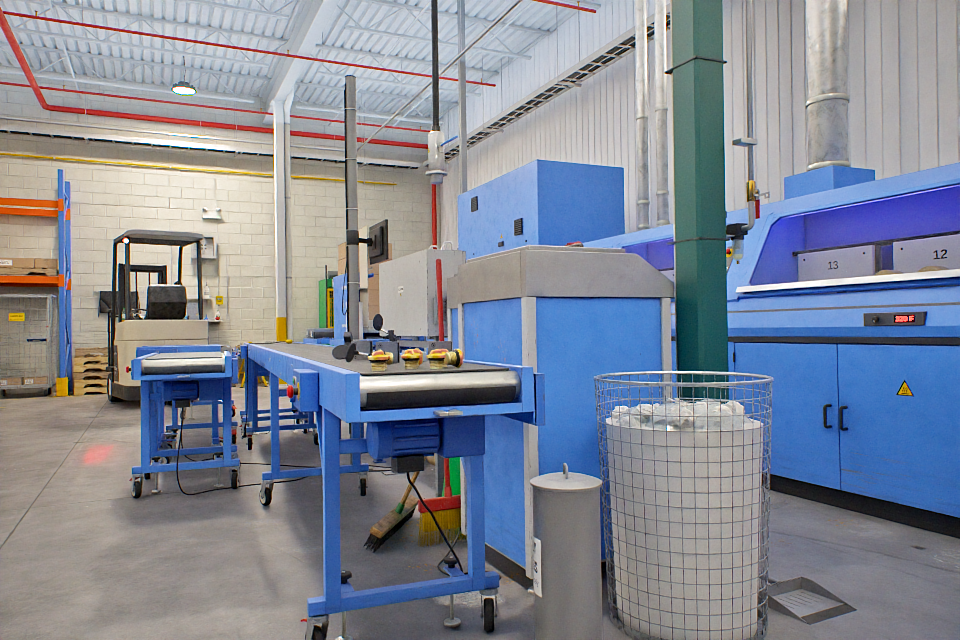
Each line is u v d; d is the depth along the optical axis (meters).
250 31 10.758
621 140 9.327
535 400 1.921
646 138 6.465
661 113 6.214
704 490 2.115
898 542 3.156
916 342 3.310
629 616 2.256
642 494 2.188
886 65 5.974
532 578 2.544
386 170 14.755
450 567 2.306
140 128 12.870
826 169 4.468
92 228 12.521
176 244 10.525
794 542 3.166
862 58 6.161
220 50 11.467
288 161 12.458
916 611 2.406
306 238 14.048
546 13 10.331
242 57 11.768
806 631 2.254
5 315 11.973
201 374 3.994
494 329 2.825
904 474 3.374
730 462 2.127
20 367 12.045
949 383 3.182
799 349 3.907
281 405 9.349
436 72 4.372
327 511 2.060
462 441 2.058
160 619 2.423
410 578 2.769
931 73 5.626
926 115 5.671
